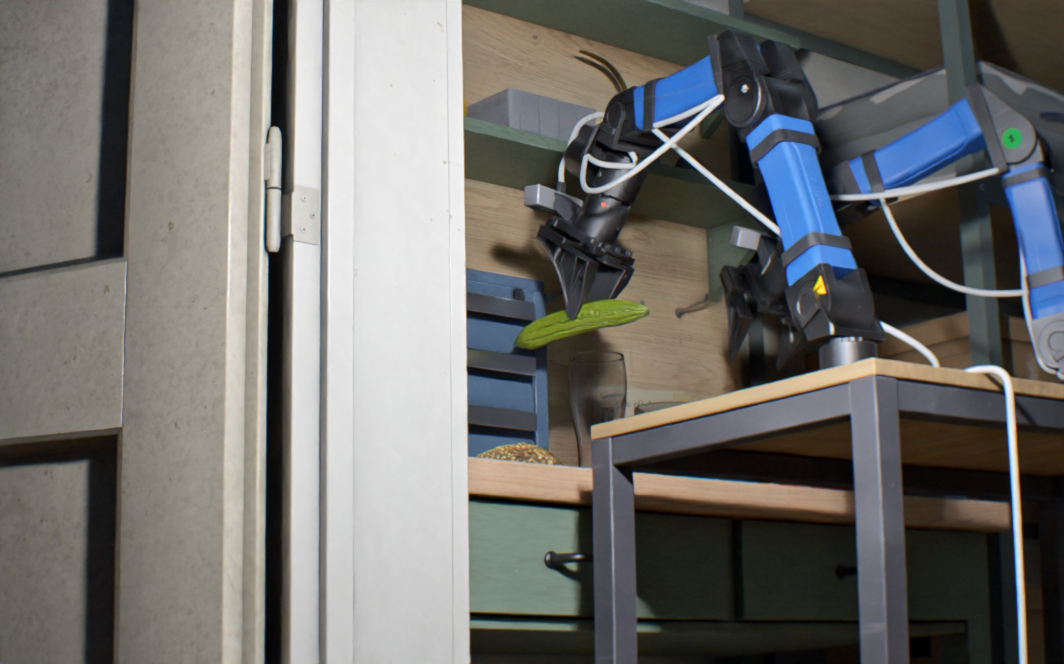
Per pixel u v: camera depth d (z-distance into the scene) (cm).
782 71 213.6
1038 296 220.7
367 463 172.0
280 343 175.2
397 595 170.2
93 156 186.5
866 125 310.5
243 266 173.6
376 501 171.5
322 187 176.7
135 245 178.5
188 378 170.8
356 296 176.1
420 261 181.6
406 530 172.6
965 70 284.1
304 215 174.8
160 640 164.9
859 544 163.2
